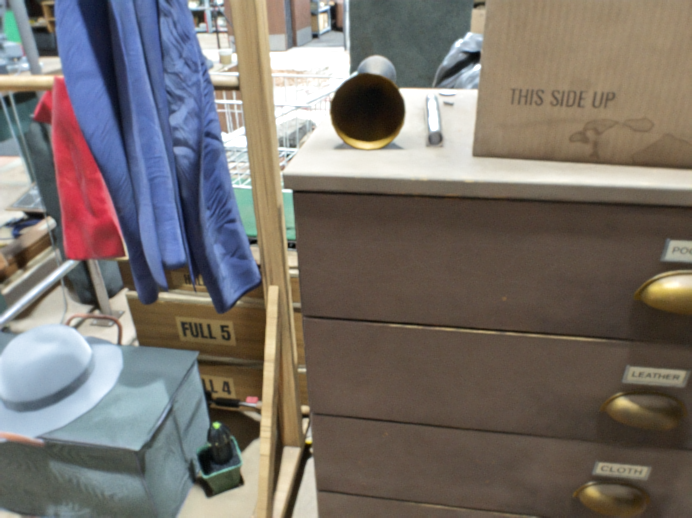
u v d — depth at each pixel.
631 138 0.538
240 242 0.937
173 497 1.067
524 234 0.556
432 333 0.639
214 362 1.440
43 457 0.983
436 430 0.718
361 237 0.589
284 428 1.212
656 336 0.592
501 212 0.548
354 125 0.641
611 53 0.506
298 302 1.279
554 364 0.633
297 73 6.420
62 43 0.694
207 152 0.847
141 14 0.691
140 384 1.070
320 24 9.664
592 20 0.497
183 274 1.315
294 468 1.192
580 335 0.613
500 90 0.549
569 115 0.543
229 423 1.313
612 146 0.547
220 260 0.932
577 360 0.625
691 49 0.486
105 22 0.737
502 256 0.573
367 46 4.637
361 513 0.835
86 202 0.972
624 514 0.705
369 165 0.575
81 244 1.010
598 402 0.651
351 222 0.582
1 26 1.881
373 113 0.671
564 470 0.718
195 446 1.170
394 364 0.672
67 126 0.907
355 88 0.623
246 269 0.964
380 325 0.645
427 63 4.664
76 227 0.997
